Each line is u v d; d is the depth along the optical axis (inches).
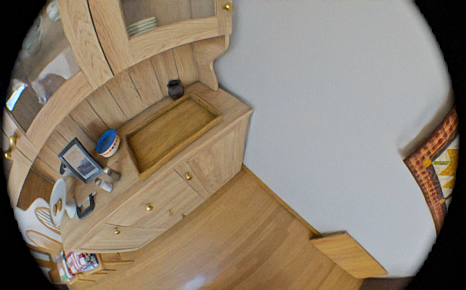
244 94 27.07
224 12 12.34
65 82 4.72
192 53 24.82
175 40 11.49
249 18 14.50
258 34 15.62
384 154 9.24
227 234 37.50
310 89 15.23
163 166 17.45
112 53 7.44
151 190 17.72
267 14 12.27
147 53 10.31
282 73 17.27
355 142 12.99
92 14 3.20
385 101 7.13
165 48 11.38
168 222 31.50
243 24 15.98
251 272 28.81
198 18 11.23
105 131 19.78
